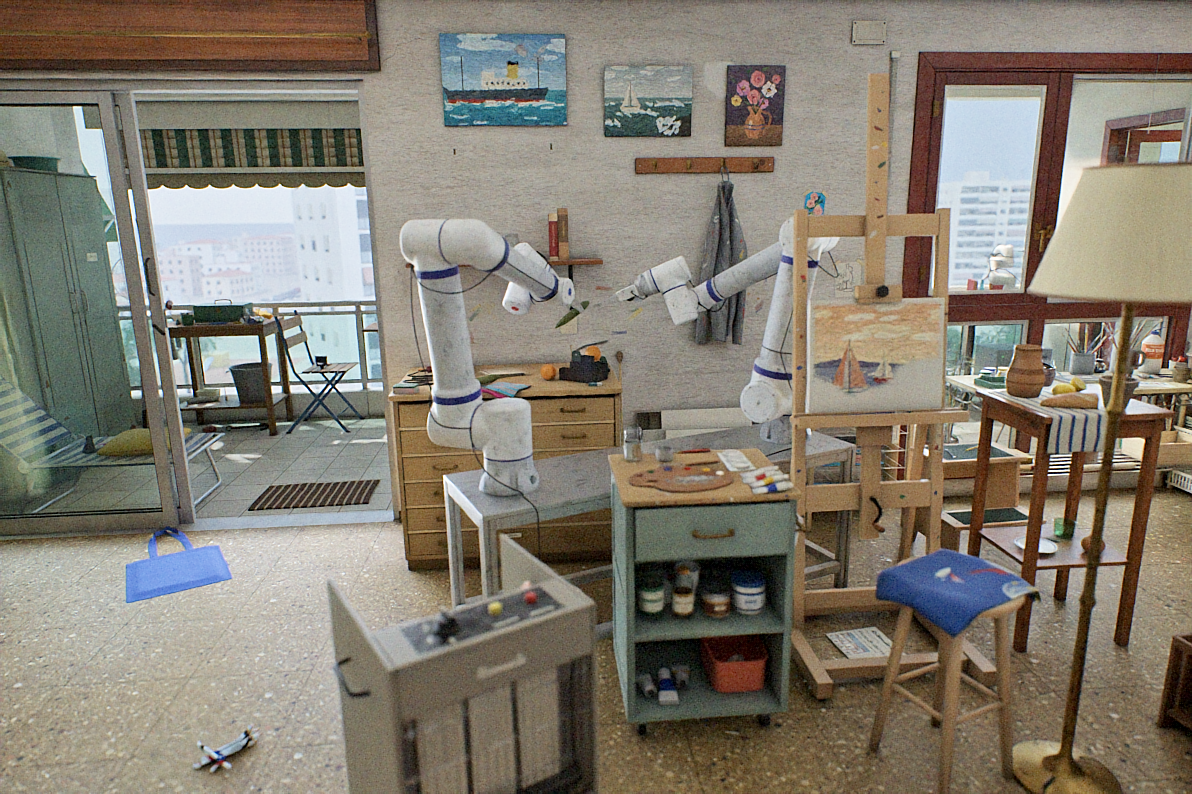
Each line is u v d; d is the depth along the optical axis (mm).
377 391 5985
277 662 2669
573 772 1670
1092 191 1696
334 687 2521
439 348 2418
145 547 3633
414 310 3653
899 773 2098
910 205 3749
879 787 2048
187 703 2448
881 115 2477
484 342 3719
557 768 1645
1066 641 2730
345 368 5554
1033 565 2587
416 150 3491
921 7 3555
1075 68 3675
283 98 5460
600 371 3306
